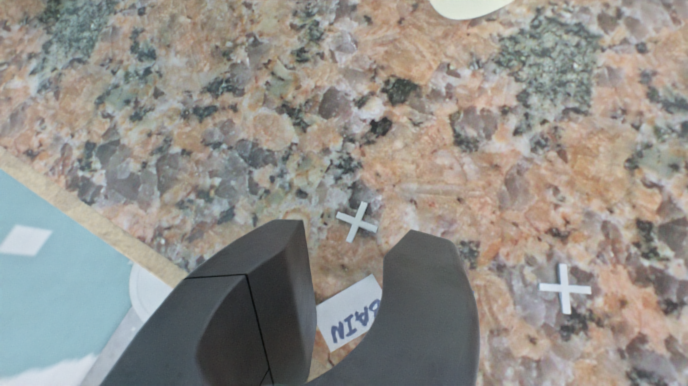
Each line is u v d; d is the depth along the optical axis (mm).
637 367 159
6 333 690
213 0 242
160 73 231
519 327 169
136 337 86
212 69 227
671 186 178
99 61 240
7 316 675
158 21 243
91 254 784
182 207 205
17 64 247
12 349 720
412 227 187
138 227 205
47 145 227
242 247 121
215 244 197
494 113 198
